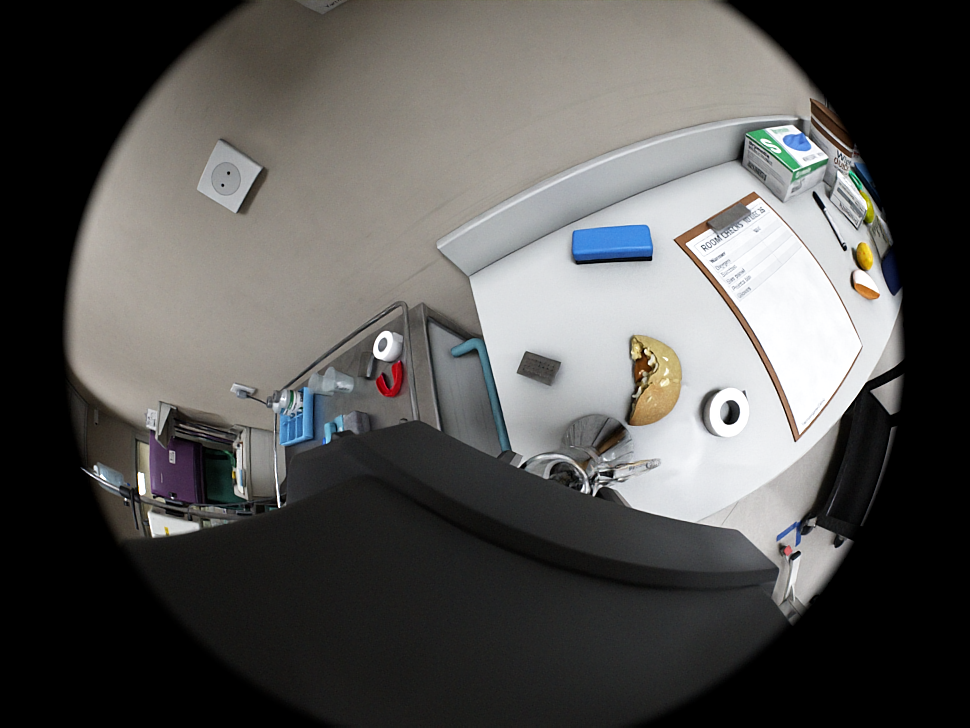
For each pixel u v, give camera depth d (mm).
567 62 161
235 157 149
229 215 213
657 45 108
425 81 171
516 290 387
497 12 101
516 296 384
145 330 251
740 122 163
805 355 141
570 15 99
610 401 274
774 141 130
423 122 216
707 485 182
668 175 293
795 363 150
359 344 516
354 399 470
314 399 558
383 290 450
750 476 154
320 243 322
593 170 289
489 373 424
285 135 168
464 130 236
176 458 720
